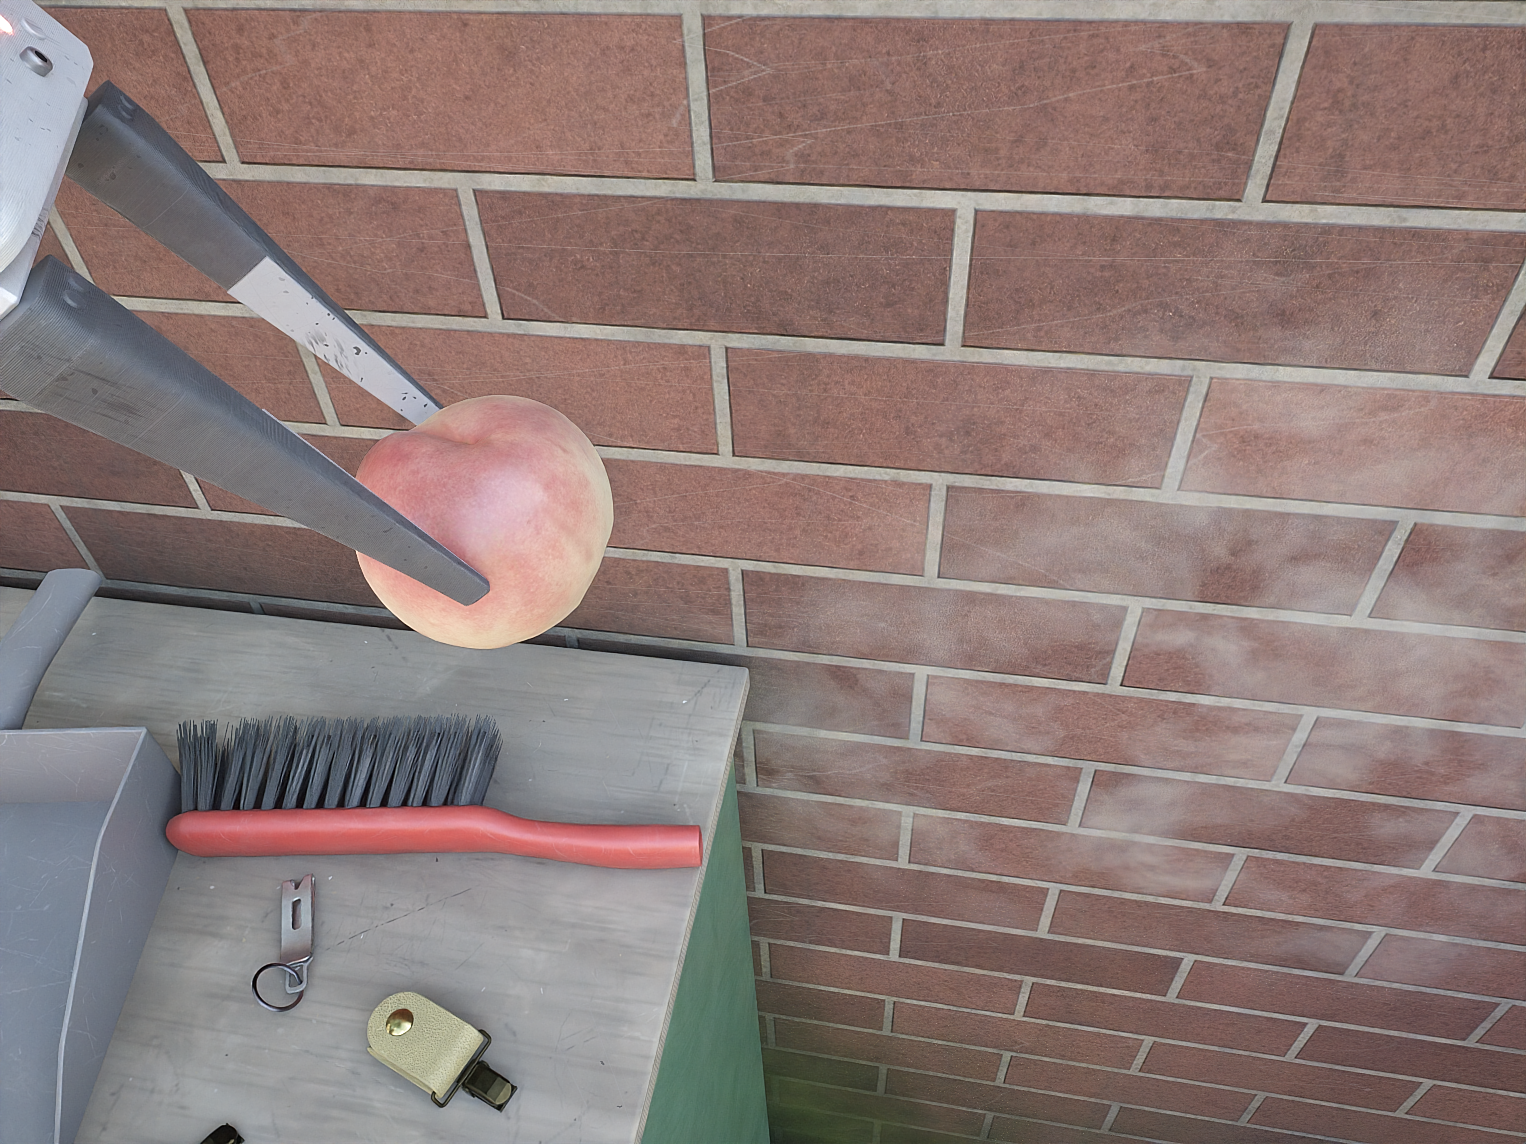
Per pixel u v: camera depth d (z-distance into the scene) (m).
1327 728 0.631
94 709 0.662
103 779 0.595
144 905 0.549
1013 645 0.630
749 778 0.770
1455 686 0.591
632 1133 0.472
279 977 0.531
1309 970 0.814
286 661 0.684
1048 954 0.866
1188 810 0.707
